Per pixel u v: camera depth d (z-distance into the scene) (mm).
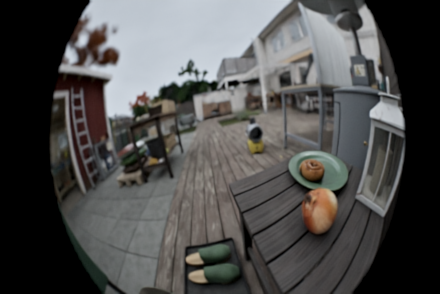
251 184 346
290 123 2909
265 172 387
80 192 740
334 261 65
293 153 1409
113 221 591
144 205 910
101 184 1234
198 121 7854
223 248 475
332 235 110
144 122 1196
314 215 129
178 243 574
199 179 1312
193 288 306
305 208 149
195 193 1081
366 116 178
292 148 1550
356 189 148
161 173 1570
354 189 153
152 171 1673
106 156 1751
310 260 98
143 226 661
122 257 321
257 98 8613
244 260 451
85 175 944
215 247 477
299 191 259
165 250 507
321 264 79
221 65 8711
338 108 352
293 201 238
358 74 217
